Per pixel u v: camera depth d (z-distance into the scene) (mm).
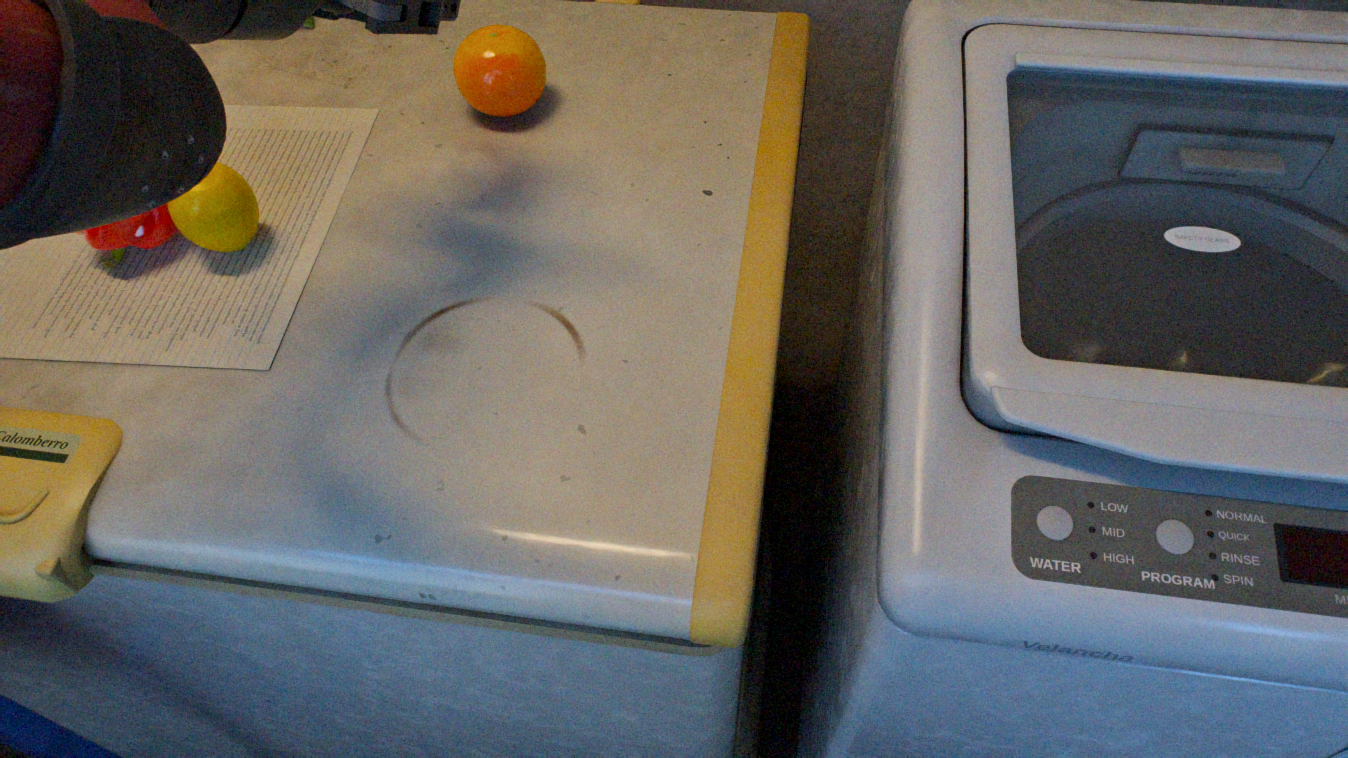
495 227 741
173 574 624
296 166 792
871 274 890
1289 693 575
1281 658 538
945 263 636
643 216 744
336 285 708
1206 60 715
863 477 771
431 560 574
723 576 558
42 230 304
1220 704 605
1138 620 540
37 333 686
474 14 928
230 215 682
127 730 1108
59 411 644
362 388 649
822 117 1154
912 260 646
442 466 609
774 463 1648
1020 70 728
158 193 345
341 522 588
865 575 686
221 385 654
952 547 558
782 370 1583
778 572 1522
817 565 1226
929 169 671
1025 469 578
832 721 824
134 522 597
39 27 280
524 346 667
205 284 712
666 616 557
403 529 584
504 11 930
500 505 590
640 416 628
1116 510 561
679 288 696
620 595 560
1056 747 724
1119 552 550
